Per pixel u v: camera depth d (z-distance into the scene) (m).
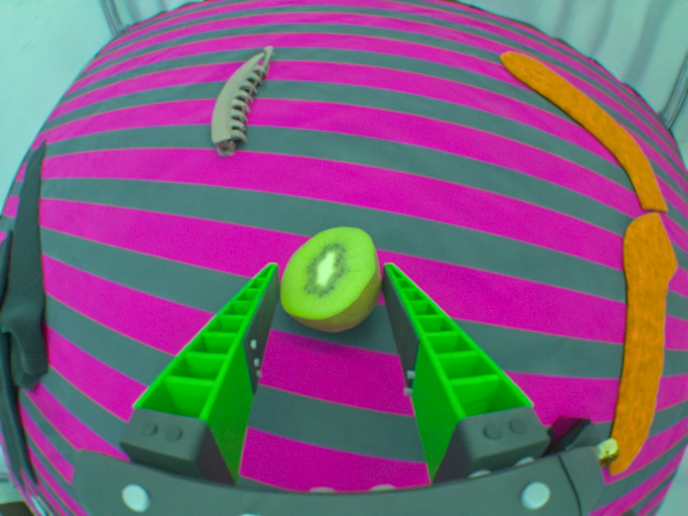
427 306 0.126
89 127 0.269
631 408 0.153
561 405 0.169
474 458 0.054
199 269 0.205
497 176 0.224
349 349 0.187
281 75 0.265
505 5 0.305
